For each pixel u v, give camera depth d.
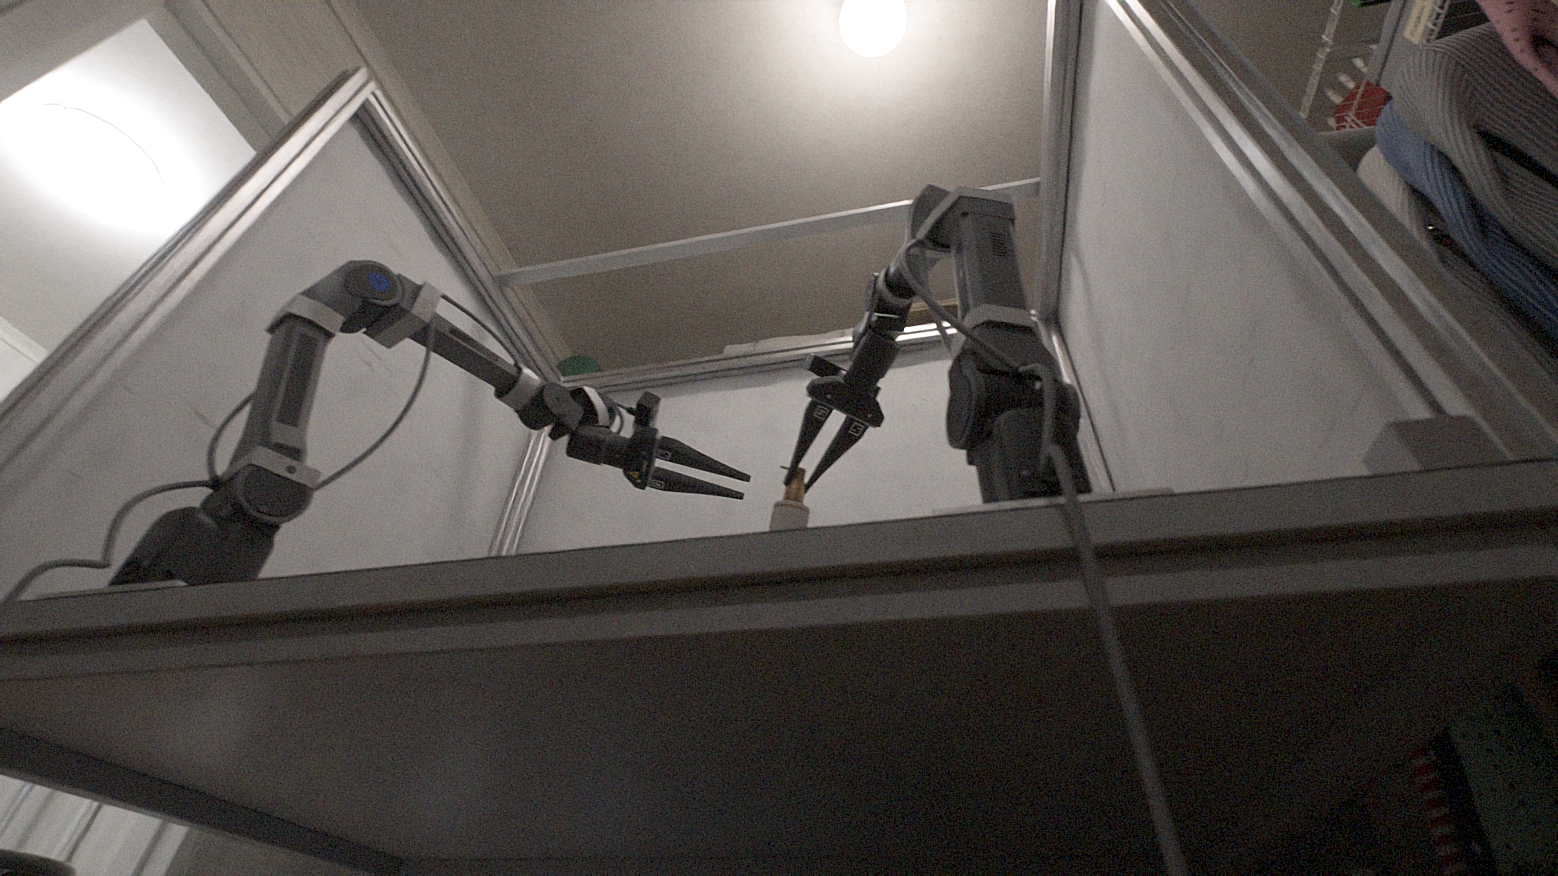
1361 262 0.469
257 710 0.627
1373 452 0.407
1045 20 1.784
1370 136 1.395
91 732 0.693
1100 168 1.153
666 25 1.823
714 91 1.945
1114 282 1.158
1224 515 0.376
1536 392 0.383
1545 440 0.370
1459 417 0.385
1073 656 0.486
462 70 1.925
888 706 0.569
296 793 0.849
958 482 1.442
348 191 1.274
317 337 0.764
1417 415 0.426
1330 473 0.610
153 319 0.875
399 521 1.301
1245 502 0.378
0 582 0.737
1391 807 1.431
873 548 0.410
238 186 1.022
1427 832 1.393
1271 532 0.366
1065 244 1.463
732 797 0.795
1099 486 1.329
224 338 1.008
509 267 2.394
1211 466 0.852
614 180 2.157
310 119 1.154
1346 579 0.352
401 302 0.850
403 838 1.029
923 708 0.569
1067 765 0.668
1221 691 0.523
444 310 1.503
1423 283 0.447
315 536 1.121
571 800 0.830
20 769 0.699
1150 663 0.490
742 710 0.587
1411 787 1.444
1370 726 0.514
